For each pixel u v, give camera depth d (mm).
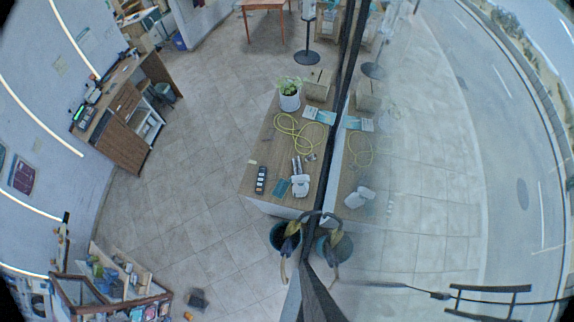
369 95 2329
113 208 1661
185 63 2782
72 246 1046
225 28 3274
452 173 1808
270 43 2897
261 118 2176
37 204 620
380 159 1919
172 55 2962
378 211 1676
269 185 1038
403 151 1956
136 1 3727
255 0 2281
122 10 3246
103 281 683
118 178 1845
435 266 1364
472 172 1795
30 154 559
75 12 642
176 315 1192
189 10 2391
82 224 1280
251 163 1098
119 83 1327
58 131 931
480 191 1670
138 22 2288
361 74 2516
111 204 1682
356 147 1988
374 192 1762
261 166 1068
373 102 2274
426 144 1992
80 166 1293
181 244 1544
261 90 2380
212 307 1278
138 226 1592
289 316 1264
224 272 1446
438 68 2716
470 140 2012
